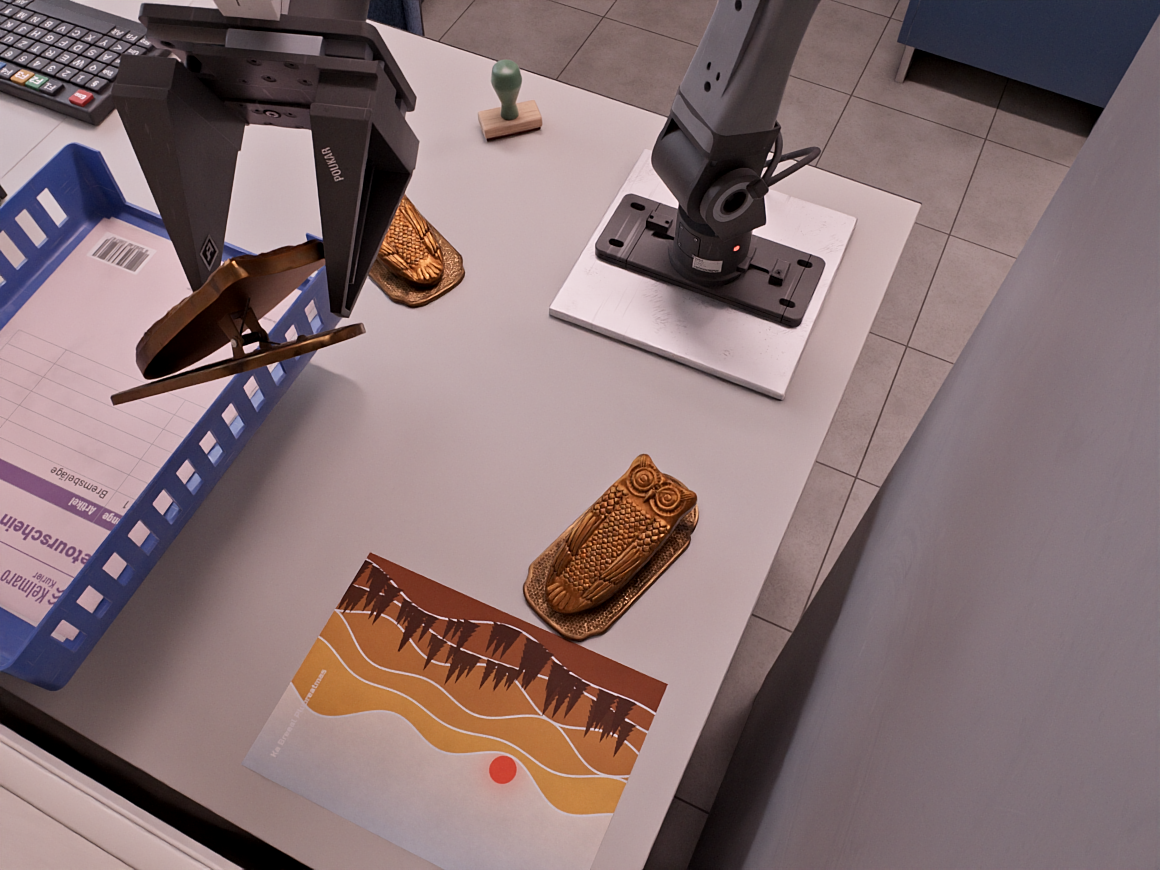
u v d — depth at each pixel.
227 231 0.833
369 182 0.422
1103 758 0.159
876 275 0.812
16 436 0.648
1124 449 0.216
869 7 2.153
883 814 0.298
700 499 0.705
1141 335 0.239
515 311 0.790
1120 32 1.716
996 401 0.413
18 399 0.663
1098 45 1.754
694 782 1.313
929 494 0.498
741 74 0.606
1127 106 0.388
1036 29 1.784
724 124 0.631
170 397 0.665
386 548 0.684
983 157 1.916
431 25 2.110
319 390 0.751
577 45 2.077
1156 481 0.188
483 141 0.889
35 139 0.891
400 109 0.424
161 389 0.409
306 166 0.872
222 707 0.627
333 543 0.686
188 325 0.401
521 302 0.795
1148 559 0.176
